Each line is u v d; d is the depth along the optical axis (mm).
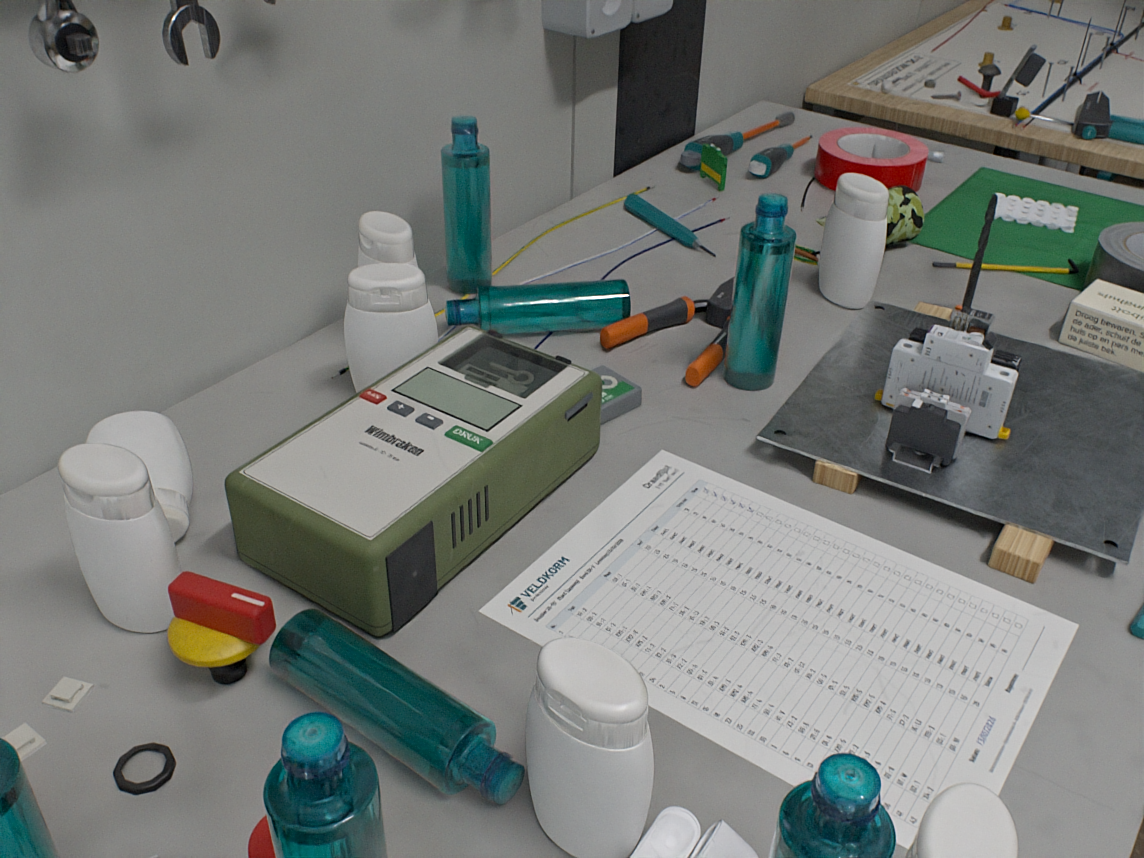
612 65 1171
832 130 1255
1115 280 971
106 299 767
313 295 930
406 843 528
